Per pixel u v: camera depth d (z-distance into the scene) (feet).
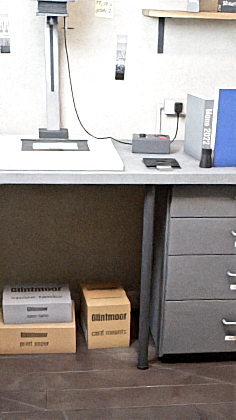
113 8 8.789
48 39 8.523
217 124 7.980
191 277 8.637
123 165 7.833
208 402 8.431
